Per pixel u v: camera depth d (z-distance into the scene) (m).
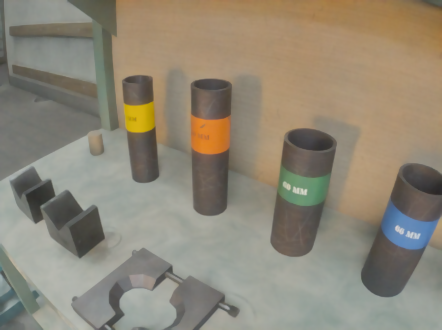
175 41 0.650
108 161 0.729
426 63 0.412
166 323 0.401
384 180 0.529
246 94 0.613
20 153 2.487
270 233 0.555
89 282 0.446
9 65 3.977
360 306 0.424
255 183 0.677
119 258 0.493
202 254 0.510
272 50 0.547
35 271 0.448
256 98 0.605
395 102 0.466
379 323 0.396
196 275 0.474
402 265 0.399
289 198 0.462
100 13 0.670
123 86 0.571
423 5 0.374
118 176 0.681
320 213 0.482
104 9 0.674
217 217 0.586
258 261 0.501
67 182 0.654
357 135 0.526
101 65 0.767
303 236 0.488
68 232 0.458
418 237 0.371
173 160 0.741
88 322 0.381
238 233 0.553
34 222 0.536
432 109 0.434
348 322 0.403
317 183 0.440
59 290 0.426
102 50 0.743
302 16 0.491
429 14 0.375
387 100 0.473
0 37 5.254
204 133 0.508
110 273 0.446
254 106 0.615
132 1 0.665
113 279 0.437
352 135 0.531
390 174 0.518
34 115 3.156
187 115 0.716
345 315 0.413
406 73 0.437
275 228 0.508
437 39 0.385
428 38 0.393
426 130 0.453
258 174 0.676
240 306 0.430
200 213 0.590
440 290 0.431
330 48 0.490
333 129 0.546
